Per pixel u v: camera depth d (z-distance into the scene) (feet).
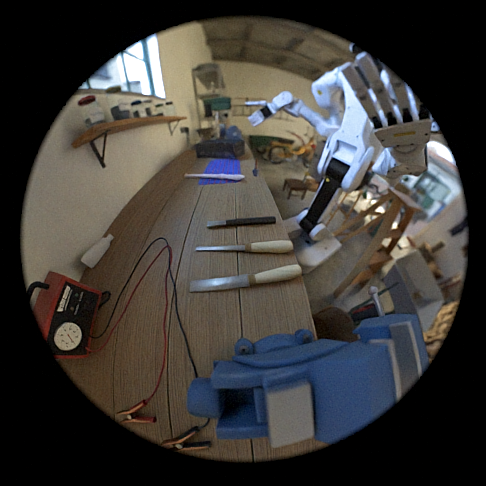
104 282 0.673
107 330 0.448
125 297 0.644
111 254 0.866
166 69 1.146
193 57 1.858
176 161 2.638
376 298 0.469
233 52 3.502
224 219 1.157
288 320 0.623
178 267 0.844
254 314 0.654
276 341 0.519
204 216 1.185
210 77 2.999
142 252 0.899
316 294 3.261
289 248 0.869
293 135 11.422
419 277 1.718
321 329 2.568
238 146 2.282
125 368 0.329
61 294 0.244
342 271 3.696
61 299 0.235
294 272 0.733
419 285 1.654
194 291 0.718
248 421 0.169
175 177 1.887
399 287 1.554
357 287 3.249
